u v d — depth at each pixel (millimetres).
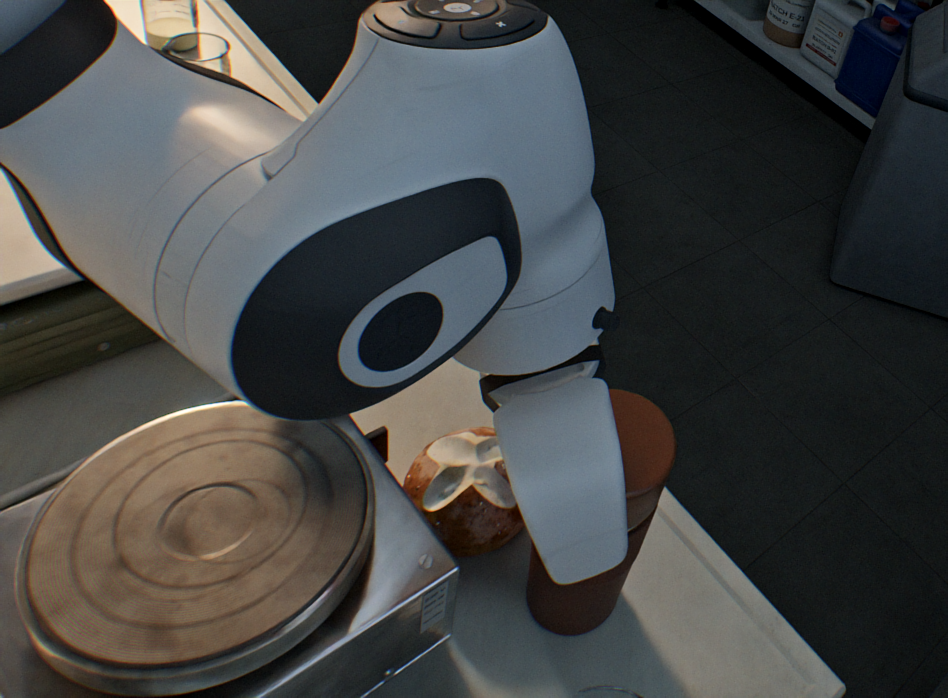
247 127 346
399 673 579
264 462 531
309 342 302
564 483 423
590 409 451
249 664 460
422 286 325
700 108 2854
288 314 297
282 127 353
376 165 322
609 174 2465
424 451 656
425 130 333
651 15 3247
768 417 1960
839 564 1728
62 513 479
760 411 1967
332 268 303
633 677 617
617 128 2644
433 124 334
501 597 634
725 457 1847
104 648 437
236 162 326
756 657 651
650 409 577
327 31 2619
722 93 2963
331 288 302
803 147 2844
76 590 453
